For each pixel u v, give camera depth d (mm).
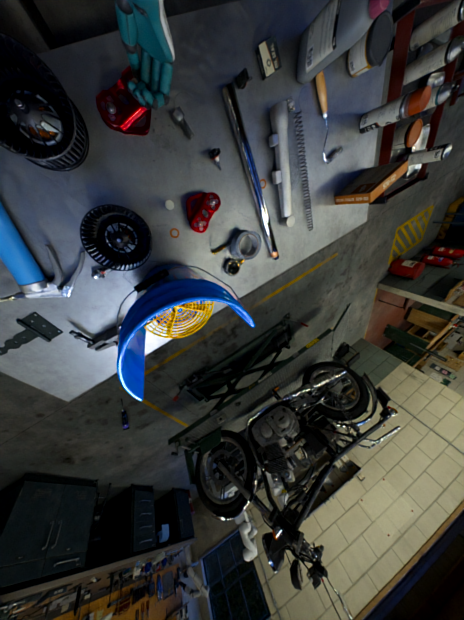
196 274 485
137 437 2273
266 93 469
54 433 1682
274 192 622
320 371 1919
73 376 624
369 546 1981
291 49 443
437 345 4935
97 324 577
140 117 383
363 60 480
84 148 329
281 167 551
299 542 1041
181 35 355
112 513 2601
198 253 613
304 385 1703
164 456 2815
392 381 3199
